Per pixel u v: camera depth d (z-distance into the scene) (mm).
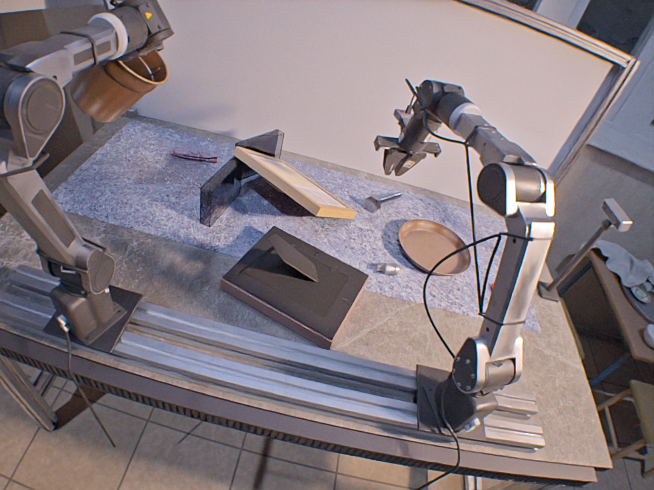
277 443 1267
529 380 788
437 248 1031
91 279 525
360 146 1180
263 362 688
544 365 826
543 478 647
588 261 1578
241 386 617
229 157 1135
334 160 1227
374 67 1013
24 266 673
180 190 984
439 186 1232
